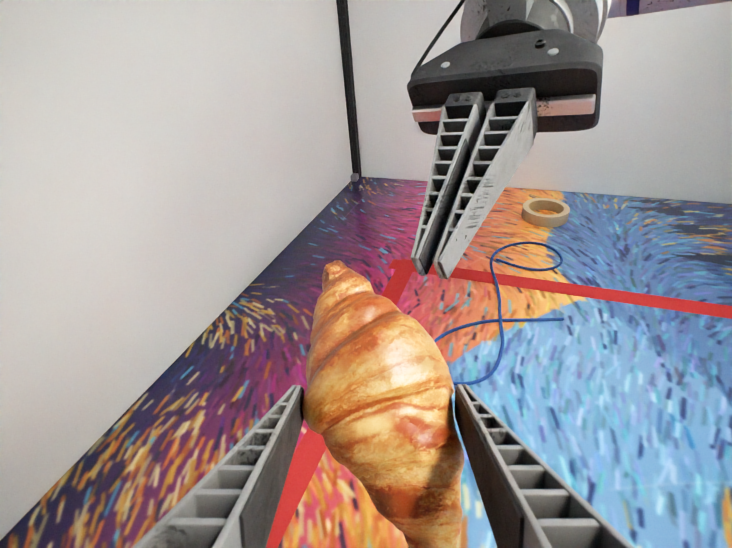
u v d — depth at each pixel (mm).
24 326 409
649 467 431
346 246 853
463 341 603
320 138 944
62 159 420
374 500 157
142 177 513
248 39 663
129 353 532
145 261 536
